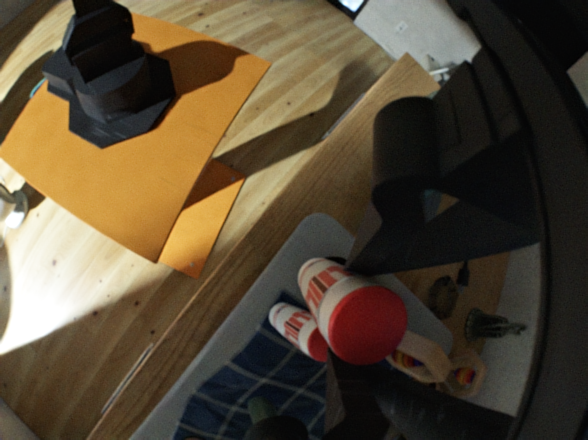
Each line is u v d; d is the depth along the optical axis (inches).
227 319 9.39
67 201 10.88
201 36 15.82
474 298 16.40
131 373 9.62
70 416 24.11
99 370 30.26
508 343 14.13
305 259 10.79
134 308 35.63
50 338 27.55
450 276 15.60
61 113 11.24
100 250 35.30
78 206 11.13
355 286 3.03
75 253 33.31
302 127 53.22
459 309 15.50
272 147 49.87
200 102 14.85
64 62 9.79
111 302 34.30
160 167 13.31
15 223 27.49
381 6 59.01
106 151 12.24
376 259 3.12
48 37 33.80
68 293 31.32
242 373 8.89
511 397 10.19
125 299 35.37
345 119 14.79
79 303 31.84
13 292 25.65
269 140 49.95
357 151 14.56
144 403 8.11
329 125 55.82
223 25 52.28
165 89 13.82
